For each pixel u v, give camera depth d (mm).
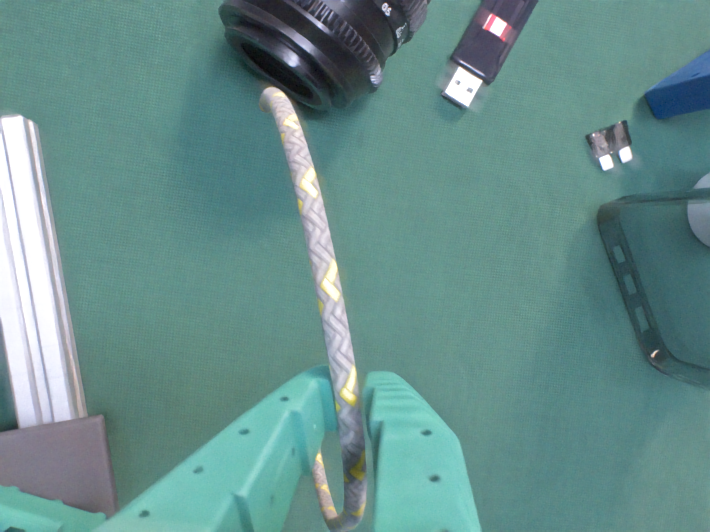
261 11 214
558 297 298
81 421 243
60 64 261
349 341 116
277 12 212
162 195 269
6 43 257
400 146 284
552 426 300
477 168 289
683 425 309
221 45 270
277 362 279
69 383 249
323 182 279
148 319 270
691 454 311
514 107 290
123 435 271
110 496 245
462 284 291
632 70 298
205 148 271
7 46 258
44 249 245
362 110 280
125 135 266
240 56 253
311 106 256
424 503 87
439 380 291
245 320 277
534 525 301
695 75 271
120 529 87
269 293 278
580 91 295
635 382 305
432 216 287
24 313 247
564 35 292
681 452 310
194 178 271
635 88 299
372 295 284
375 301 285
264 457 99
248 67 272
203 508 90
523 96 291
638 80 299
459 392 292
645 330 304
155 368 272
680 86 274
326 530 286
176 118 269
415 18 233
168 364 272
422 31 282
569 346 300
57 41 260
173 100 268
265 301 277
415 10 231
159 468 274
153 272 270
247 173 274
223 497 92
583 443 302
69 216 264
